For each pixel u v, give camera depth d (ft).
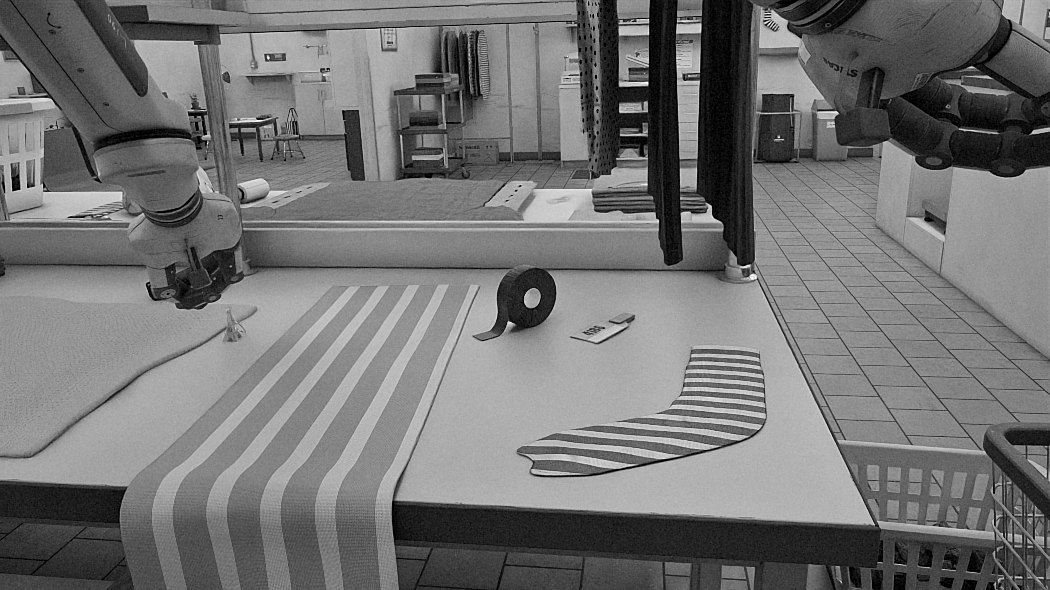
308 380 3.028
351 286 4.232
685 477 2.284
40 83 2.055
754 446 2.448
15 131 7.019
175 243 2.712
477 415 2.714
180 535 2.245
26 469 2.445
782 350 3.203
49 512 2.385
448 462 2.409
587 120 2.602
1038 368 10.212
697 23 27.745
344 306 3.903
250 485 2.266
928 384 9.841
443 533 2.210
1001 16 1.416
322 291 4.200
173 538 2.247
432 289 4.130
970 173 13.069
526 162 30.147
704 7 3.698
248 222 4.881
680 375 2.991
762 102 28.118
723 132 3.246
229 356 3.322
